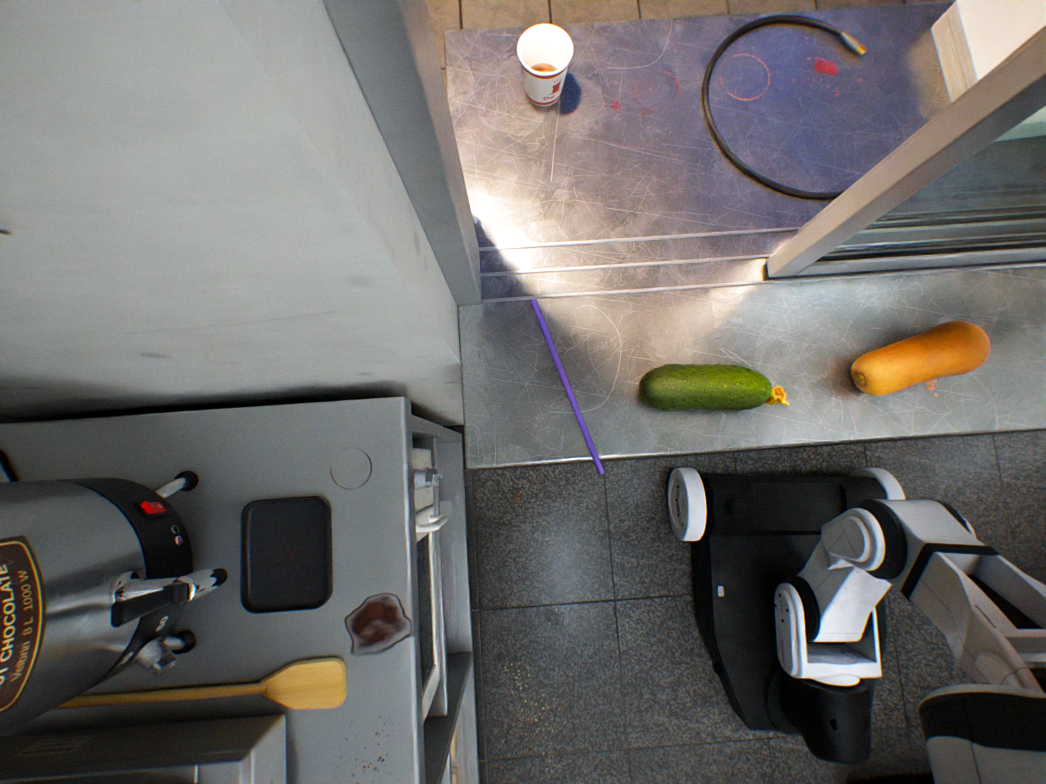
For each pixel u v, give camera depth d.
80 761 0.499
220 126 0.161
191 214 0.212
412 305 0.354
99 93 0.144
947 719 0.271
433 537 1.002
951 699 0.273
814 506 1.315
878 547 0.886
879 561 0.891
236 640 0.594
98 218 0.210
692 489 1.320
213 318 0.352
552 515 1.495
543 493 1.503
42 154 0.168
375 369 0.574
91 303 0.307
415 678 0.592
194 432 0.626
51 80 0.138
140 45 0.129
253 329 0.385
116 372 0.498
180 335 0.387
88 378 0.516
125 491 0.516
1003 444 1.531
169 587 0.419
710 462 1.518
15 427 0.625
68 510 0.434
